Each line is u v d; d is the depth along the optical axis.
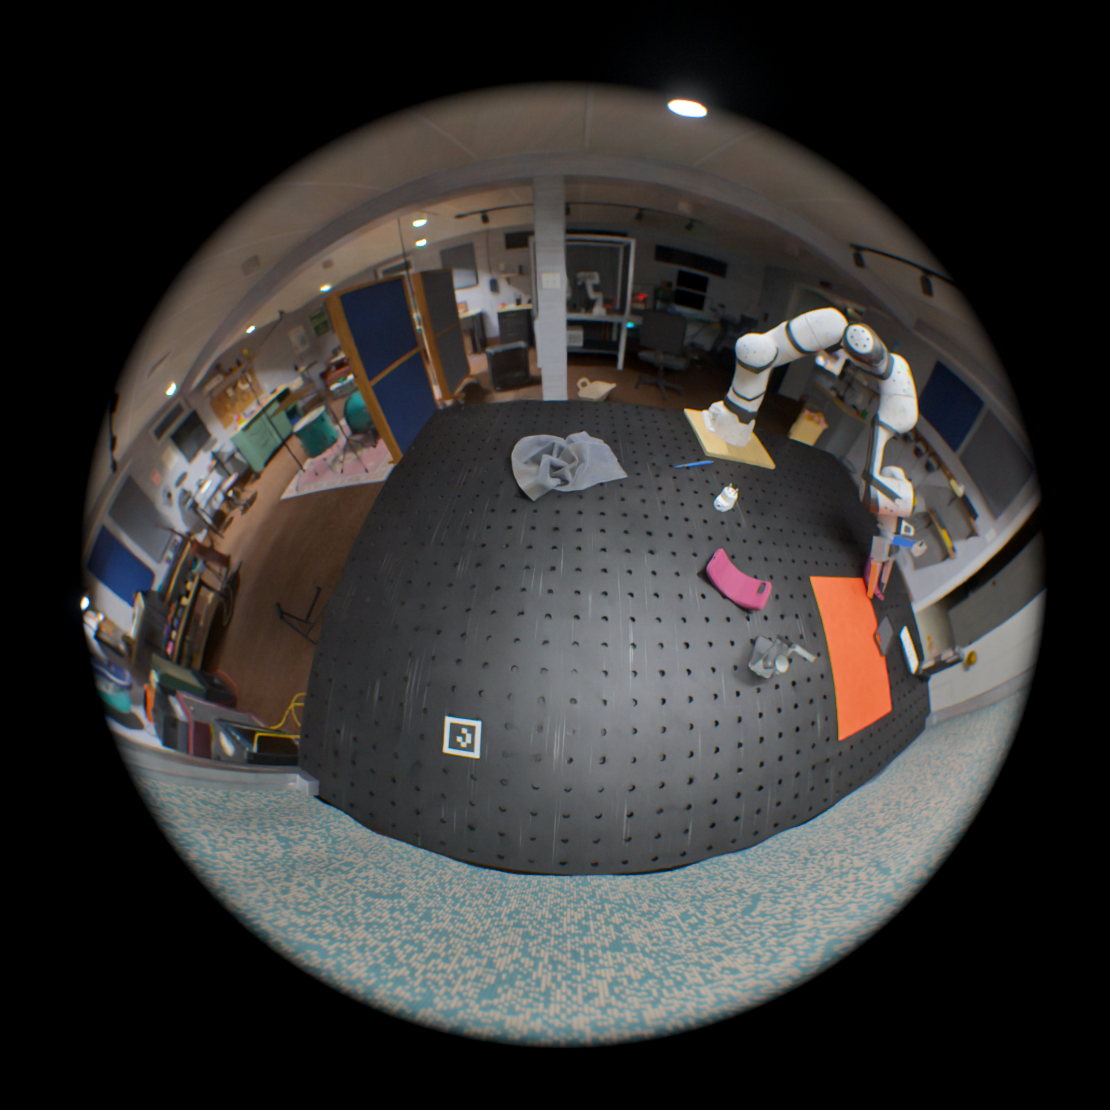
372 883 0.121
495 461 0.723
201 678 0.640
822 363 2.645
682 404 2.484
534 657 0.456
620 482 0.672
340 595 0.523
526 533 0.591
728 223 0.850
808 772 0.293
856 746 0.287
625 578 0.533
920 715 0.242
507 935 0.101
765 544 0.574
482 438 0.789
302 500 1.889
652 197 0.762
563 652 0.461
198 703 0.410
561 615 0.496
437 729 0.385
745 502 0.646
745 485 0.682
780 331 0.410
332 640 0.456
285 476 2.189
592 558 0.557
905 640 0.369
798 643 0.441
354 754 0.339
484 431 0.811
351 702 0.393
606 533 0.589
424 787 0.327
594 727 0.394
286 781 0.230
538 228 0.784
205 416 1.109
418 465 0.736
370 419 2.062
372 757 0.343
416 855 0.232
